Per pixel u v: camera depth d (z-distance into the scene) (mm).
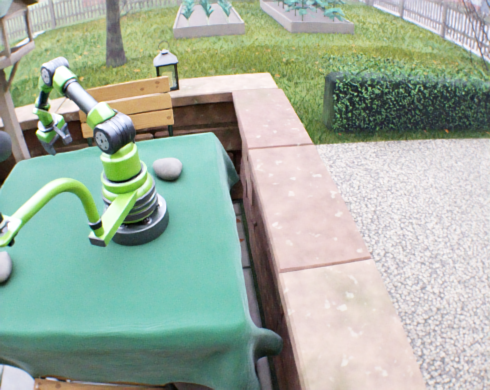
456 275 1648
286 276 831
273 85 1764
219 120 1854
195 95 1711
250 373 749
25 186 1121
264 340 794
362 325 710
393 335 681
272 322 1287
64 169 1191
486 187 2234
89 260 853
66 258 857
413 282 1647
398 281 1662
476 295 1526
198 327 692
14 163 1806
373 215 2058
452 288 1585
